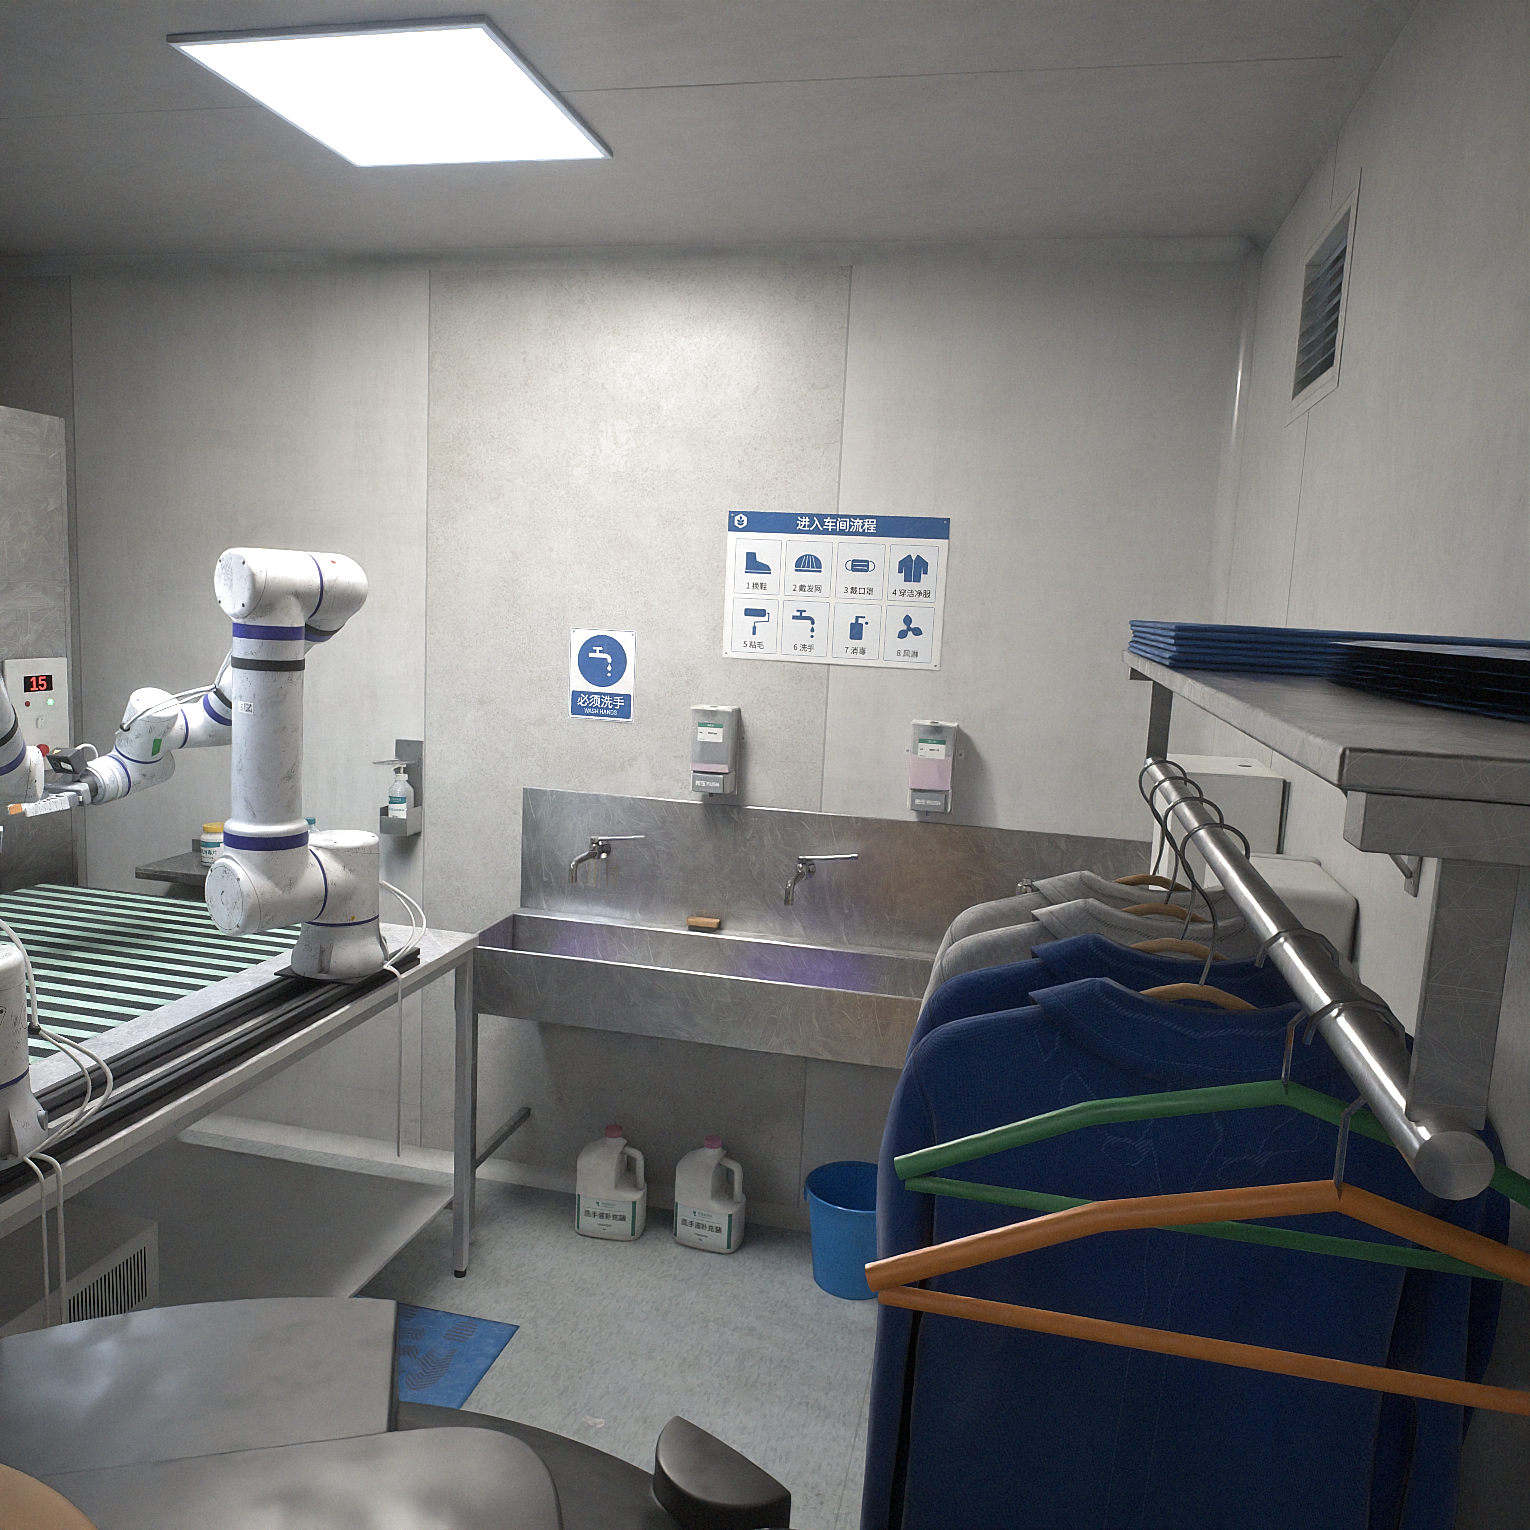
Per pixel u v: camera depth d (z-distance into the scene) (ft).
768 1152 11.385
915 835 10.654
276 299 11.438
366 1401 2.889
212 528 11.895
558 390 10.925
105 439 12.043
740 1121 11.410
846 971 10.712
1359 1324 3.050
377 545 11.518
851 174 8.460
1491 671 1.872
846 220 9.482
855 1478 8.091
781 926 11.038
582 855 10.814
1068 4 5.947
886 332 10.215
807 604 10.645
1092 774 10.284
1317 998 1.810
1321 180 7.346
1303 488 7.166
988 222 9.356
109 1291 7.923
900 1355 3.337
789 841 10.921
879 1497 3.397
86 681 12.447
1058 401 9.973
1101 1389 3.367
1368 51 6.181
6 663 10.711
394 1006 12.101
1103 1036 3.144
